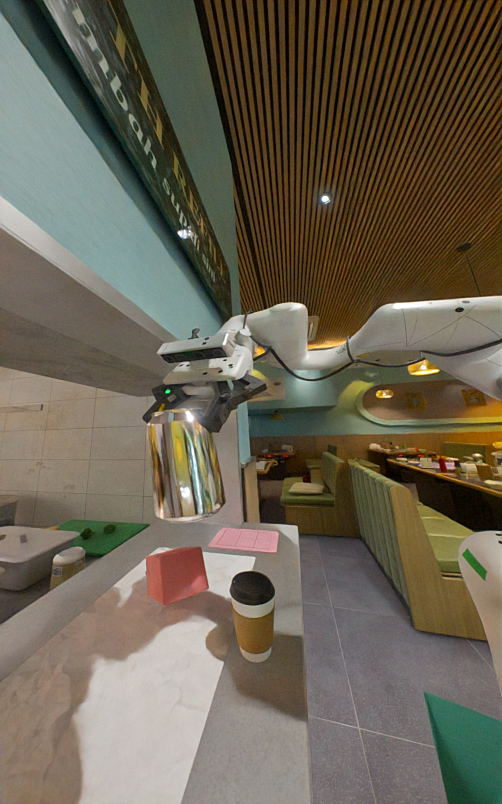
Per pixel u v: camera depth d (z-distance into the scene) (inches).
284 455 198.33
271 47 40.79
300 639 13.58
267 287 108.46
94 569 21.31
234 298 43.53
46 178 8.72
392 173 61.45
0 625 15.19
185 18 30.69
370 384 235.72
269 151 56.37
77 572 22.39
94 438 45.75
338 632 47.81
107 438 45.01
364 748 30.32
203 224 24.82
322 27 38.91
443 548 54.03
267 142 54.60
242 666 12.10
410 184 64.39
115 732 9.54
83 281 9.68
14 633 14.54
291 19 38.07
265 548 24.16
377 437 225.56
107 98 11.12
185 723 9.77
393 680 38.41
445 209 72.33
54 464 46.73
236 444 32.95
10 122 7.67
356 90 46.27
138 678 11.63
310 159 57.78
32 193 8.14
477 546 10.00
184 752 8.88
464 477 81.87
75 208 9.88
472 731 11.00
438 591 47.83
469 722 11.34
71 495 44.20
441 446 211.44
